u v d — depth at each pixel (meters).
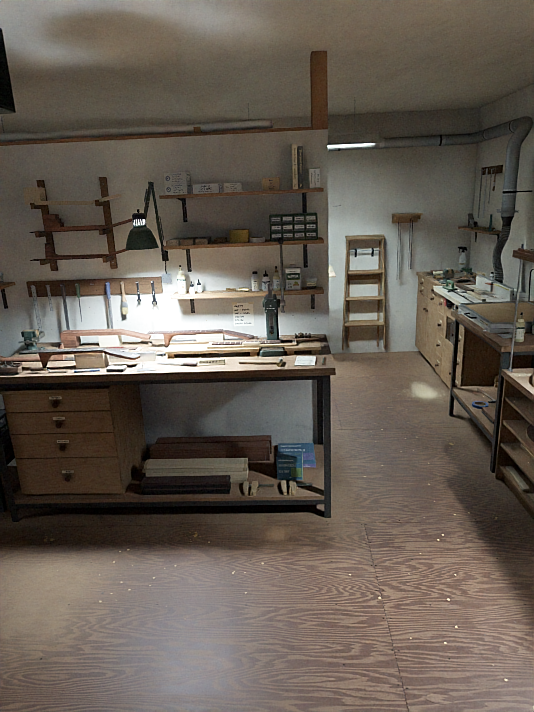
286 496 2.961
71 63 2.935
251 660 2.090
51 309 3.355
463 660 2.048
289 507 3.104
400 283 5.788
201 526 2.961
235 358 2.927
